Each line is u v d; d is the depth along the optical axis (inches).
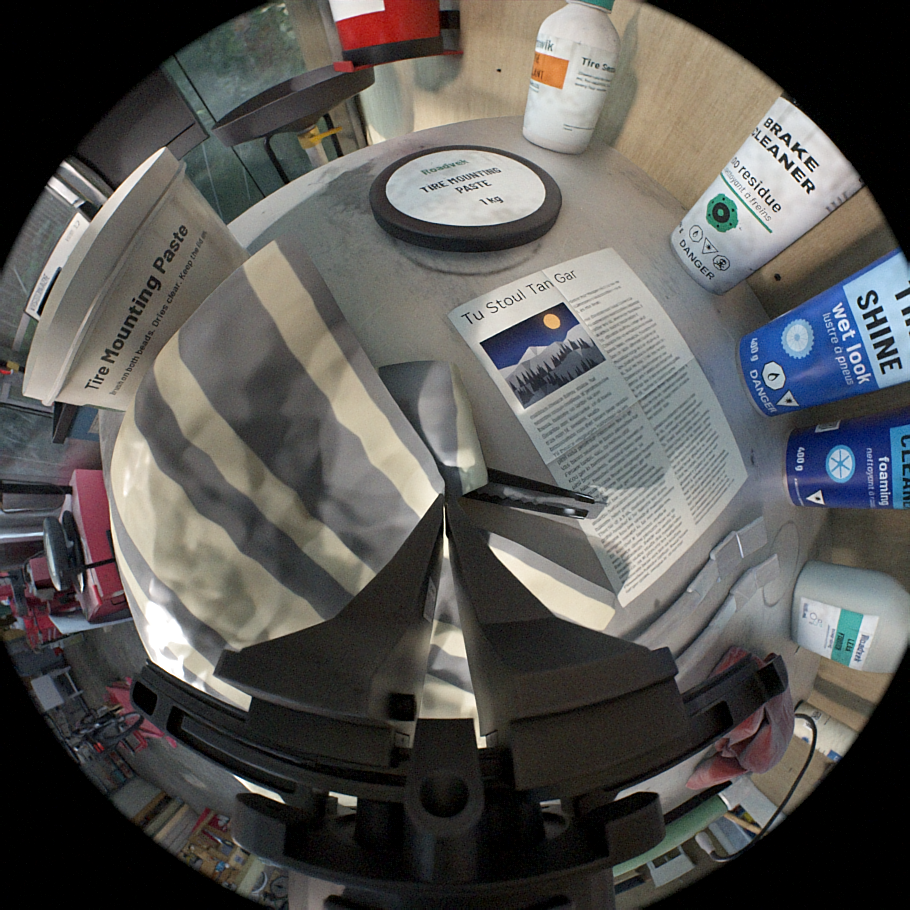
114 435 5.03
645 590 4.63
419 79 8.39
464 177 5.03
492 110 8.40
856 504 2.07
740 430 4.89
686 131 3.05
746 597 4.26
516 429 4.92
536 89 3.49
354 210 5.45
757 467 4.80
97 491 27.17
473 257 5.24
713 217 3.37
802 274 3.10
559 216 5.38
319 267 5.28
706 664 4.36
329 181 5.64
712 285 4.93
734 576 4.57
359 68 4.49
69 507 21.18
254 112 5.84
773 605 4.41
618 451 4.84
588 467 4.82
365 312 5.14
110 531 27.38
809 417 4.90
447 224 4.87
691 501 4.74
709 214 3.42
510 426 4.92
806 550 4.50
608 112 4.62
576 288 5.14
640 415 4.90
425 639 2.66
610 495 4.77
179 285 2.37
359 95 13.63
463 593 2.65
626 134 5.05
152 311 2.12
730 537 4.42
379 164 5.67
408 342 5.07
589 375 4.97
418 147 5.75
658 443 4.85
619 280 5.17
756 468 4.80
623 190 5.57
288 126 8.88
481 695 2.08
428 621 2.81
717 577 4.39
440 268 5.22
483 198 4.94
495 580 2.41
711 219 3.46
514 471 4.86
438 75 7.38
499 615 2.02
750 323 5.17
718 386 4.98
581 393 4.94
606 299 5.12
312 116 9.03
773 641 4.25
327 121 14.96
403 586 2.33
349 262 5.27
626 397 4.93
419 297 5.16
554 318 5.07
